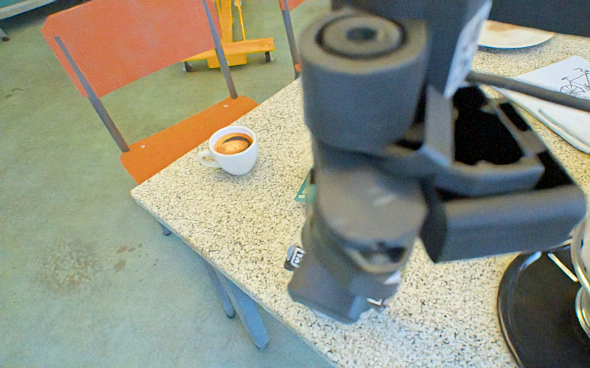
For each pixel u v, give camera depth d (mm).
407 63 126
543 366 394
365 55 130
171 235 1427
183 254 1371
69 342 1197
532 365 393
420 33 135
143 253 1386
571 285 446
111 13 885
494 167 142
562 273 456
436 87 159
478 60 741
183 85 2036
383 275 165
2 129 1904
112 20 893
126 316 1238
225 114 1148
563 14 160
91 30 876
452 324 429
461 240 151
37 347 1194
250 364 1119
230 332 1182
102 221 1492
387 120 141
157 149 1070
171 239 1416
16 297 1309
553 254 472
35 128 1891
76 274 1350
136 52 960
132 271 1342
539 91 172
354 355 415
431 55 150
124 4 892
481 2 143
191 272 1323
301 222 530
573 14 159
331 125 145
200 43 1041
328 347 422
